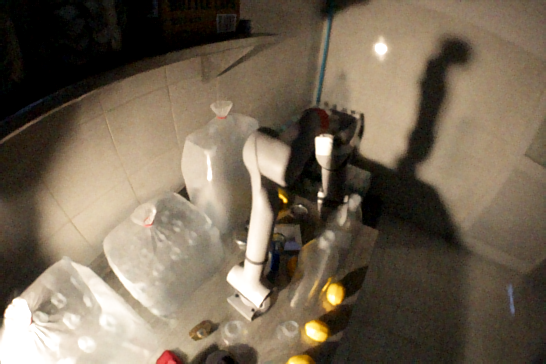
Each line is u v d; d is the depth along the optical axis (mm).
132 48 355
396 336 1099
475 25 850
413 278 1422
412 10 1011
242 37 435
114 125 471
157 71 522
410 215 1812
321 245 725
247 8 702
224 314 525
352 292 598
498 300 1182
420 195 1663
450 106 1203
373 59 1319
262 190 338
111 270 559
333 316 541
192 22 338
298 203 867
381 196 1875
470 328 1058
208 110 773
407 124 1437
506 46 796
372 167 1775
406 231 1772
